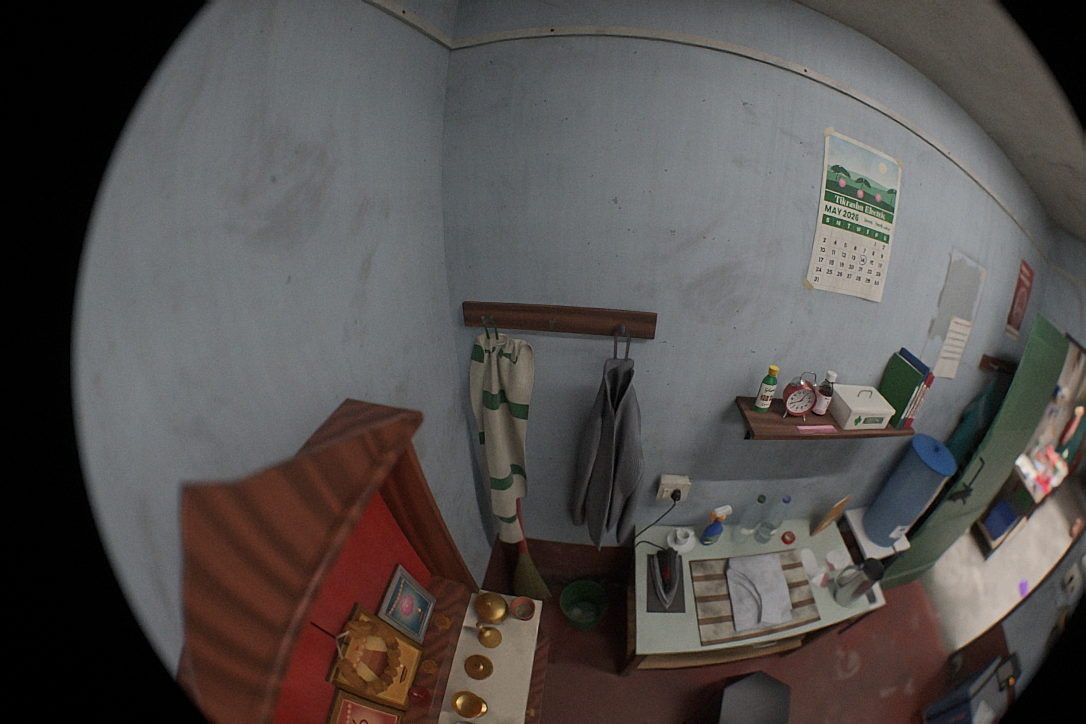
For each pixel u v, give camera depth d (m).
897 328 0.814
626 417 0.859
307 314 0.361
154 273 0.083
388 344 0.594
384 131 0.435
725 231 0.740
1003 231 0.546
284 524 0.186
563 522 1.302
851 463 1.102
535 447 1.095
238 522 0.130
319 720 0.146
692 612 0.928
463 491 1.013
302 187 0.294
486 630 0.605
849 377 0.911
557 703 1.017
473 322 0.865
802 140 0.605
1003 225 0.535
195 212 0.124
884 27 0.301
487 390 0.941
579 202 0.728
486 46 0.529
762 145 0.627
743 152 0.642
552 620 1.449
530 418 1.036
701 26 0.488
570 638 1.362
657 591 0.999
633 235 0.761
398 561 0.568
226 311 0.207
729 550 1.157
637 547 1.180
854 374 0.905
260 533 0.152
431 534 0.589
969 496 0.849
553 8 0.479
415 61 0.429
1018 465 1.072
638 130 0.639
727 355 0.898
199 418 0.165
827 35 0.430
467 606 0.696
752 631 0.825
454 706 0.403
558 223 0.754
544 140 0.658
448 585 0.690
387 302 0.575
